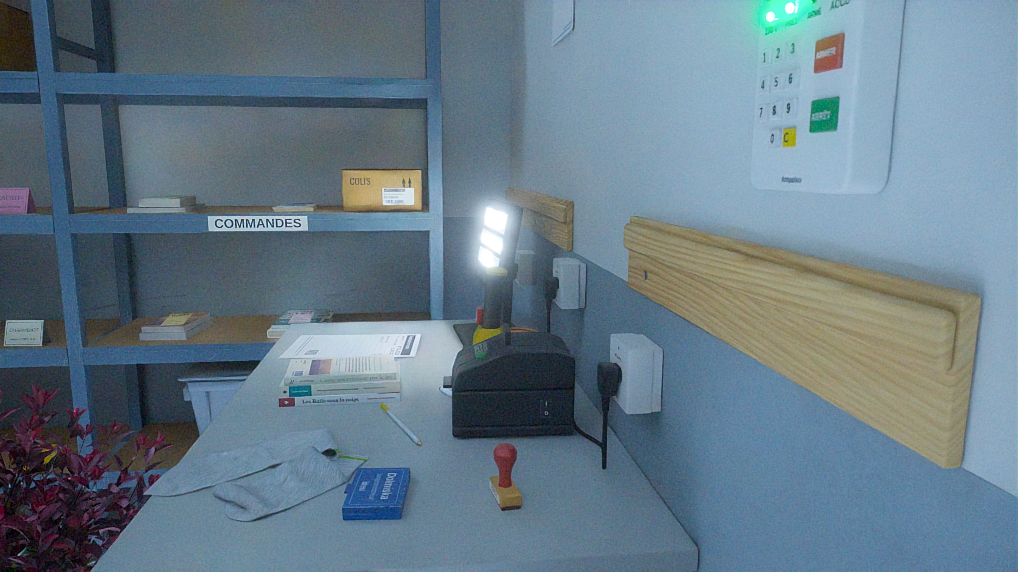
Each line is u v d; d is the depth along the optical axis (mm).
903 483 443
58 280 2215
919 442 410
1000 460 368
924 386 405
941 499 411
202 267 2261
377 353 1566
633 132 990
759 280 582
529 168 1935
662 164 874
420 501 880
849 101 443
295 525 820
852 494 496
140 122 2166
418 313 2337
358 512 830
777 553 604
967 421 390
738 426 674
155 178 2199
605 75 1133
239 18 2150
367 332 1771
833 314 478
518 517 840
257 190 2242
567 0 1385
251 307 2301
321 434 1055
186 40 2142
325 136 2239
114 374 2285
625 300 1042
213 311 2289
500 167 2323
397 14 2203
